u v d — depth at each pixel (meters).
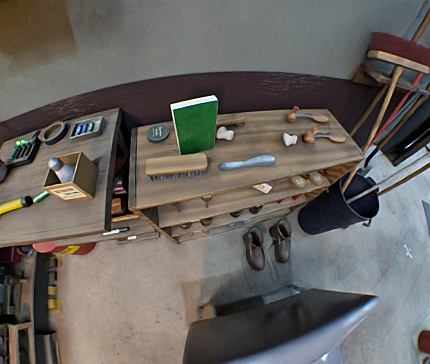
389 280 0.956
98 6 0.234
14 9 0.156
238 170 0.473
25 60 0.249
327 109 0.743
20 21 0.180
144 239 1.074
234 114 0.607
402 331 0.716
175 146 0.506
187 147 0.455
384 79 0.459
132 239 1.061
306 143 0.554
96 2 0.226
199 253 1.078
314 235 1.175
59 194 0.269
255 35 0.389
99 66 0.352
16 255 0.685
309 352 0.299
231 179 0.456
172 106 0.335
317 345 0.305
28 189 0.307
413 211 1.319
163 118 0.577
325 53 0.464
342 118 0.841
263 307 0.645
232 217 0.886
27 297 0.606
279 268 1.044
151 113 0.542
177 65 0.424
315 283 0.984
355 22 0.359
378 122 0.557
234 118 0.545
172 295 0.921
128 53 0.352
